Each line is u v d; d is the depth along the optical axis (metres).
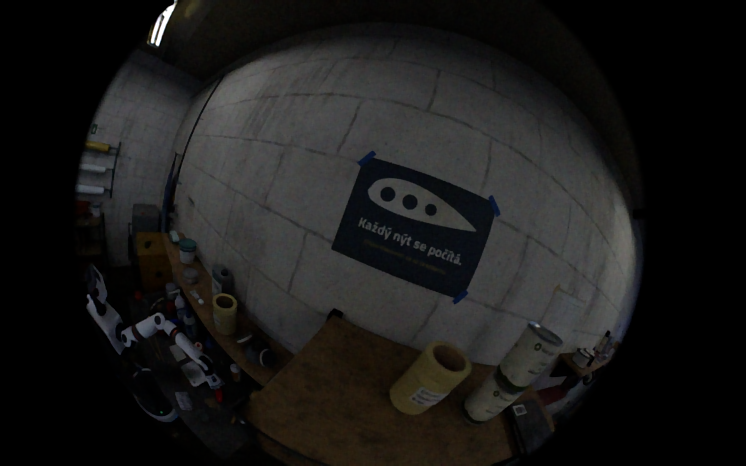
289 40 0.625
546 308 0.292
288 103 0.561
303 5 0.339
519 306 0.335
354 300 0.474
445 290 0.408
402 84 0.444
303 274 0.518
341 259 0.486
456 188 0.406
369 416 0.164
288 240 0.534
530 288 0.327
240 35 0.500
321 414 0.149
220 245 0.652
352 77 0.491
